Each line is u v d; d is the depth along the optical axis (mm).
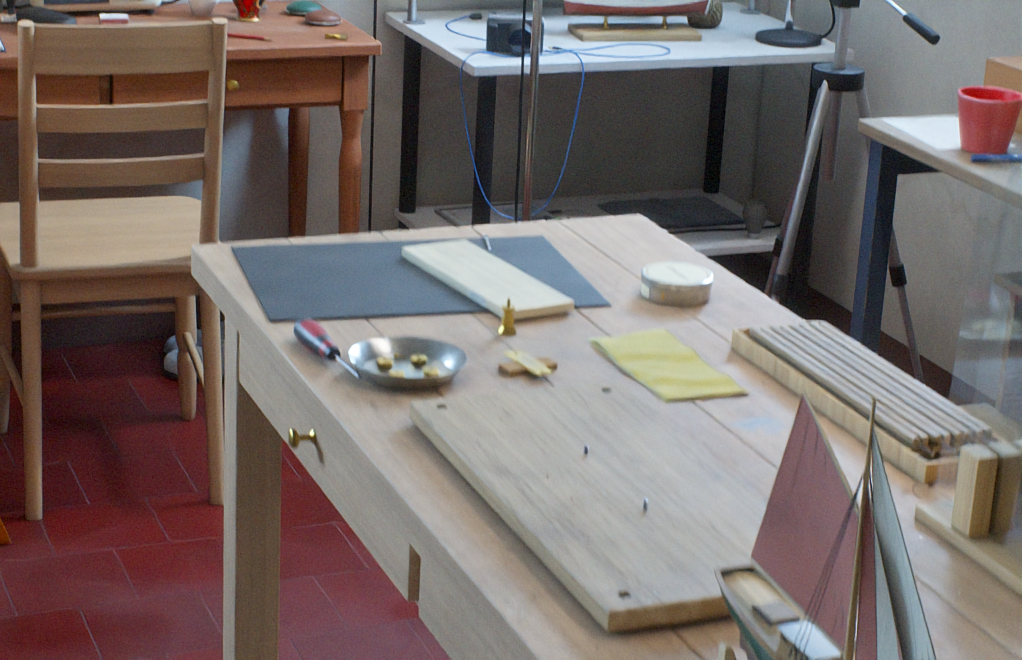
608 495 1929
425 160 4814
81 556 3668
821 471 1555
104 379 4466
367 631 3458
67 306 4608
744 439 2136
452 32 4478
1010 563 1860
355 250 2659
